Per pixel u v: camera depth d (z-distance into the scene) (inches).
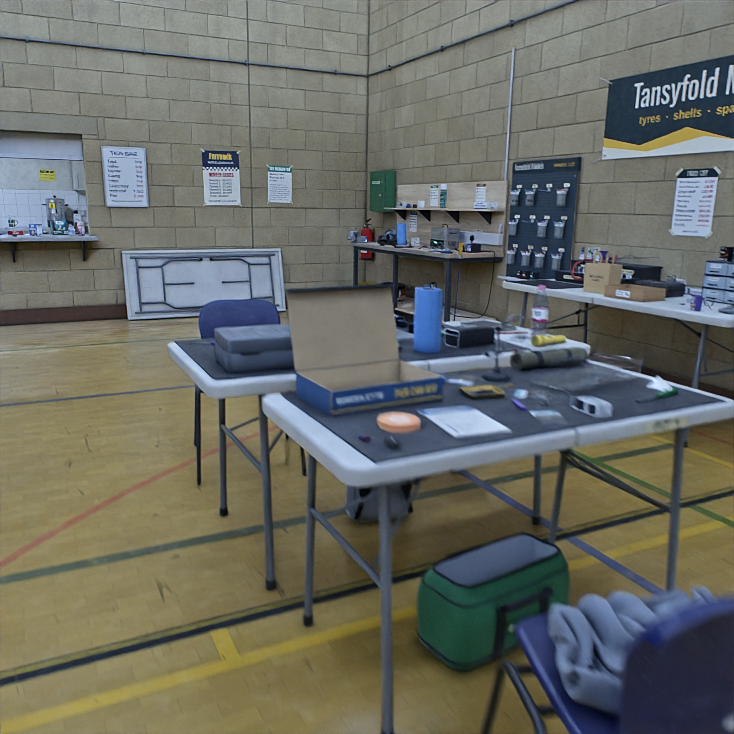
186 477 125.18
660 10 175.33
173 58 282.82
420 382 70.72
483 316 253.18
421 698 69.69
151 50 278.50
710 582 92.17
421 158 285.91
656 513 112.59
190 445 141.79
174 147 290.61
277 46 300.43
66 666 73.52
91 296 288.90
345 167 326.94
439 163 274.00
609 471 130.75
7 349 231.42
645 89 181.33
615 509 114.21
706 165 167.62
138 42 275.74
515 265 235.42
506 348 99.88
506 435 61.64
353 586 89.31
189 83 287.67
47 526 105.56
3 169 356.73
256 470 128.92
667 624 33.37
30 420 156.61
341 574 92.93
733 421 162.86
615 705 42.12
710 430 155.96
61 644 77.44
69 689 70.30
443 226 274.11
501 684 51.97
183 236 300.34
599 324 204.27
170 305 297.11
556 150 213.80
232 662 74.72
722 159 163.66
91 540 101.37
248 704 68.53
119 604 85.30
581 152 204.39
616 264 167.08
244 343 82.51
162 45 279.91
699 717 37.99
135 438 145.56
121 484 121.68
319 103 314.44
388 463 55.11
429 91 275.72
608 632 47.09
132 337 254.97
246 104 299.96
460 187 260.98
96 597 86.75
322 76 312.45
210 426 154.08
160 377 196.89
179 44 282.67
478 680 72.45
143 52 276.43
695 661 36.07
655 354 186.73
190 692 70.10
